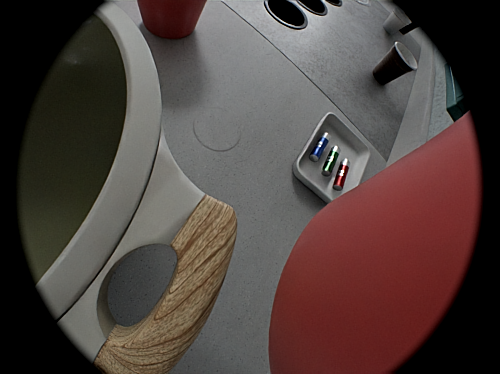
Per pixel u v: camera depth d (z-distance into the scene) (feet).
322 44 1.272
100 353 0.234
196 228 0.321
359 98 1.258
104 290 0.291
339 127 1.059
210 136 0.834
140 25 0.844
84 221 0.274
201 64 0.904
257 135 0.915
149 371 0.243
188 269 0.296
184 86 0.847
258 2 1.166
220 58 0.949
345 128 1.045
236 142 0.869
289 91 1.049
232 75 0.948
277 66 1.066
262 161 0.892
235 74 0.955
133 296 0.611
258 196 0.845
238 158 0.855
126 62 0.348
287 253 0.830
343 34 1.413
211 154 0.817
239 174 0.839
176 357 0.264
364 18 1.660
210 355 0.642
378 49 1.565
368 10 1.775
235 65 0.969
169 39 0.878
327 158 0.976
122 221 0.296
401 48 1.258
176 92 0.828
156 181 0.331
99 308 0.267
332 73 1.223
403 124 1.332
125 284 0.611
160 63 0.834
